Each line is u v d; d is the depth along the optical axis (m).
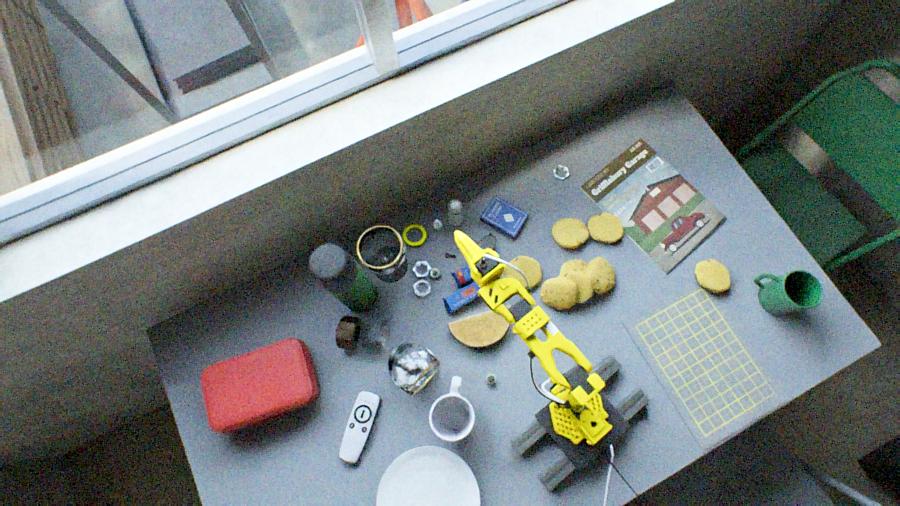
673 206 1.131
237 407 0.928
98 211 0.825
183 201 0.831
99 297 0.912
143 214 0.824
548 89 1.050
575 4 0.962
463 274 1.060
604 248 1.104
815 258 1.397
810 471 1.231
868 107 1.222
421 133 0.959
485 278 0.771
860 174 1.278
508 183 1.156
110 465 1.635
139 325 1.088
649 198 1.138
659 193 1.142
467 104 0.947
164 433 1.666
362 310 1.051
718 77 1.508
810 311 1.057
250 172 0.848
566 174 1.157
